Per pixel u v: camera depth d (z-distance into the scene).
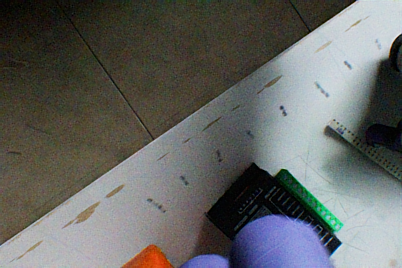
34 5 1.093
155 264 0.325
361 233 0.406
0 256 0.369
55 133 1.102
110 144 1.118
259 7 1.159
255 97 0.393
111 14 1.115
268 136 0.395
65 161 1.106
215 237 0.390
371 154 0.404
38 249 0.373
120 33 1.118
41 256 0.373
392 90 0.408
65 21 1.102
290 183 0.369
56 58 1.101
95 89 1.112
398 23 0.408
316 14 1.177
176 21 1.134
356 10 0.403
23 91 1.092
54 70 1.100
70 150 1.107
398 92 0.409
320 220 0.376
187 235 0.387
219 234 0.391
